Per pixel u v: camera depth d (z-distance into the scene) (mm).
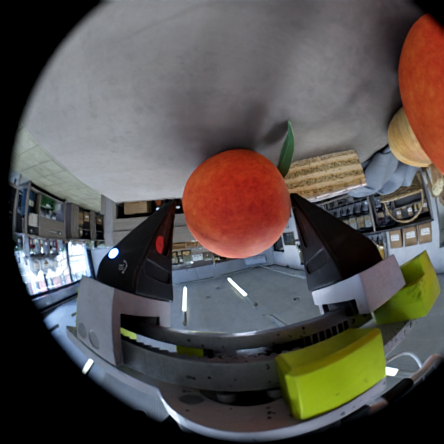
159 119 52
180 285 3765
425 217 1107
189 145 80
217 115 62
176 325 1560
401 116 54
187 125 63
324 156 135
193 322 1745
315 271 57
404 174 171
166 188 137
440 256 765
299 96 58
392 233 1566
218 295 3016
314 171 135
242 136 85
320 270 53
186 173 116
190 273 4297
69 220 989
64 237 738
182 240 1157
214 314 2084
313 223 64
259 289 3148
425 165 61
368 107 64
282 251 4855
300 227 77
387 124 82
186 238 1180
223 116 64
